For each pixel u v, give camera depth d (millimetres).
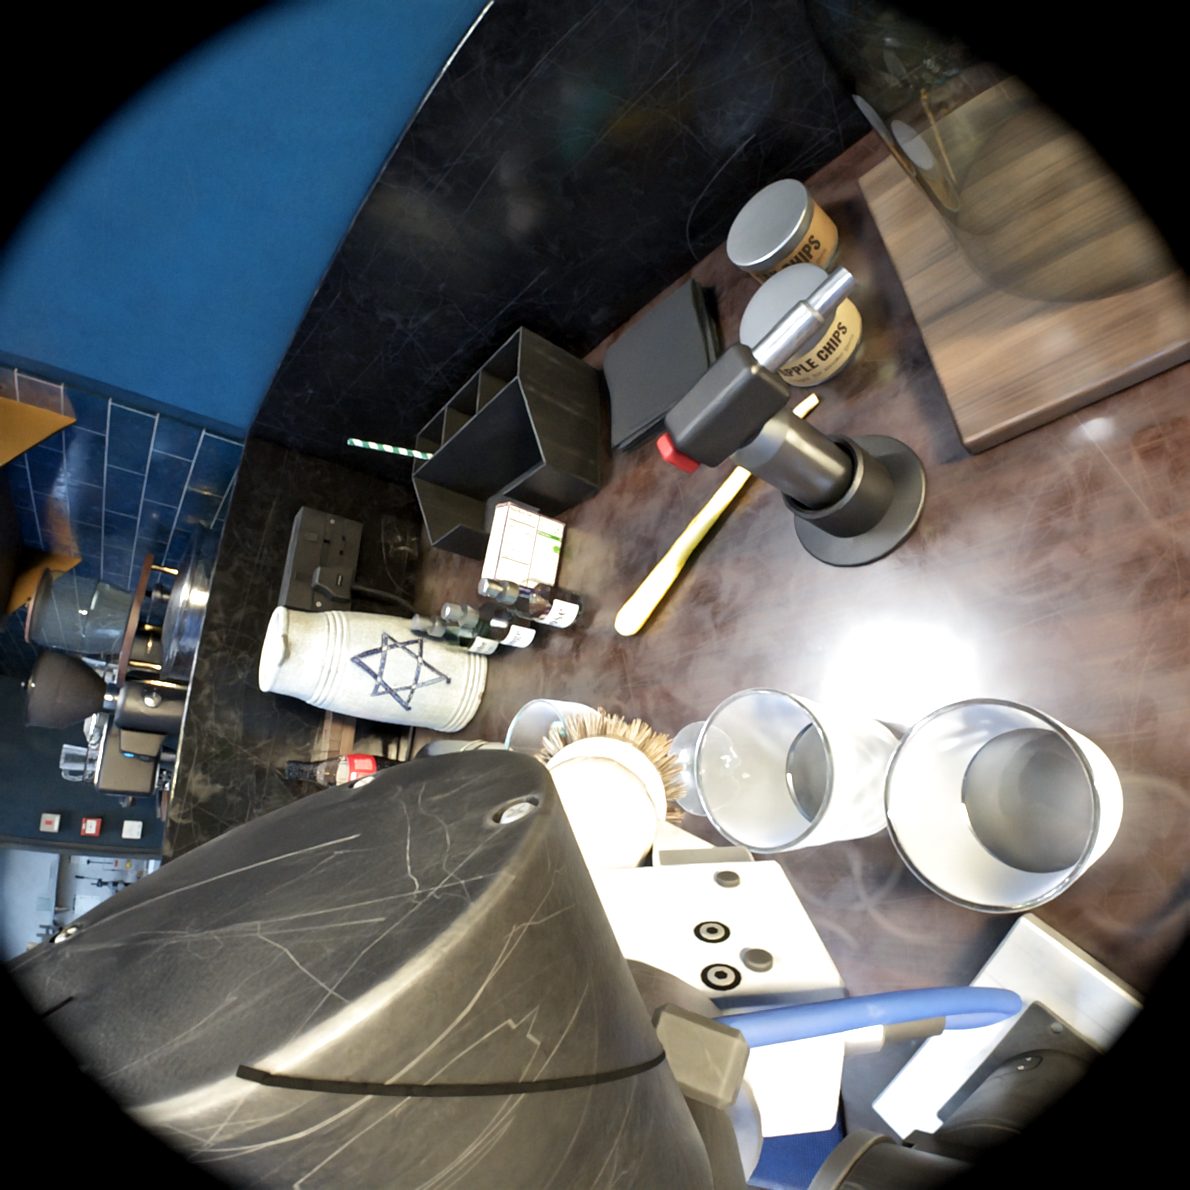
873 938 308
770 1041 84
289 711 763
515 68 388
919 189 275
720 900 142
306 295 607
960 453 330
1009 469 307
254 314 628
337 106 420
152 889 59
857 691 350
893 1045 283
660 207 500
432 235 527
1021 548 295
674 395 517
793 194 410
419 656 649
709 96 406
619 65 386
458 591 804
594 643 553
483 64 384
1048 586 281
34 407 745
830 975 112
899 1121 254
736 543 448
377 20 358
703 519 458
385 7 349
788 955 120
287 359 678
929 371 354
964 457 328
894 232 371
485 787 57
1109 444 268
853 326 389
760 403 277
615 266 562
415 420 795
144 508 1046
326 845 56
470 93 405
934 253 346
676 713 456
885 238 377
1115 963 218
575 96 408
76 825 2699
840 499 335
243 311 622
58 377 703
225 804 685
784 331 258
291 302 615
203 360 692
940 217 286
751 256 432
